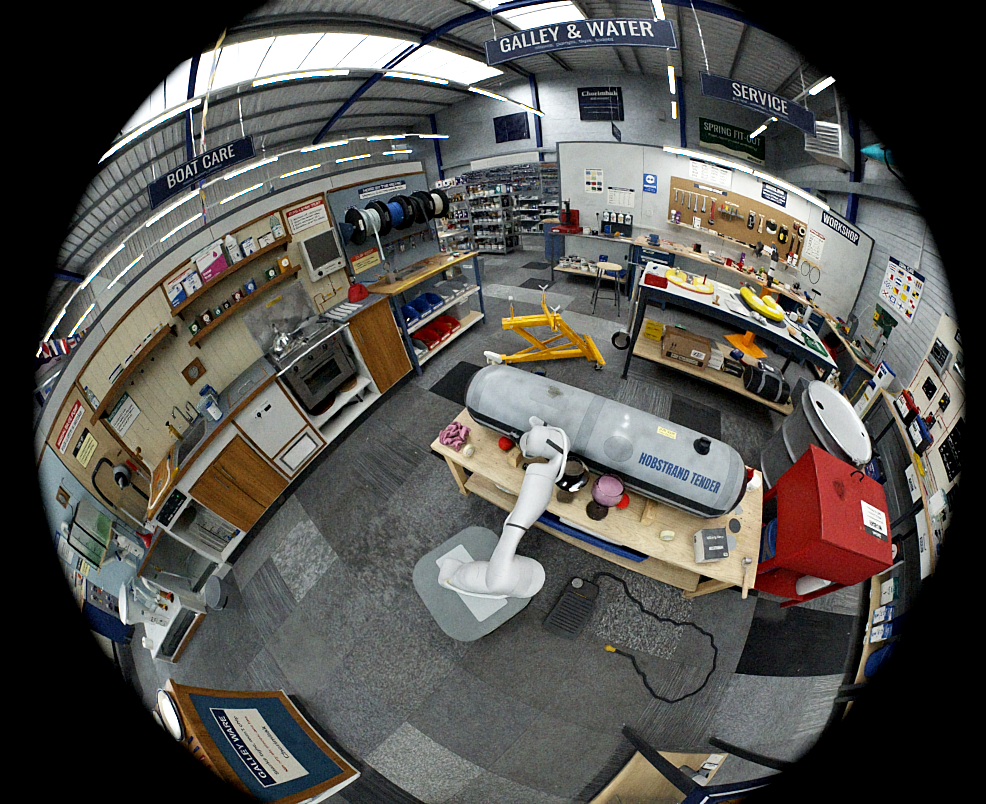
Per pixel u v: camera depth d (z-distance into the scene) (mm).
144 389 665
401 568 1294
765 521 1044
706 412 1835
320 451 1798
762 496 782
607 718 575
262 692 397
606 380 2232
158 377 769
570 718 617
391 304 2529
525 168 5935
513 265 4873
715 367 1766
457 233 3861
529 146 6613
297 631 922
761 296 1940
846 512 327
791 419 922
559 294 3622
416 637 1002
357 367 2066
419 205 1940
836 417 634
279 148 4122
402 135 5408
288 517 1521
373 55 1766
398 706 685
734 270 2120
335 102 3183
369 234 1827
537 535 1390
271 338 1578
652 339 2122
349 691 704
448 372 2532
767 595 752
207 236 797
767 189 1405
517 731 591
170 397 891
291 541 1383
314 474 1805
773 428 1573
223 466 1069
